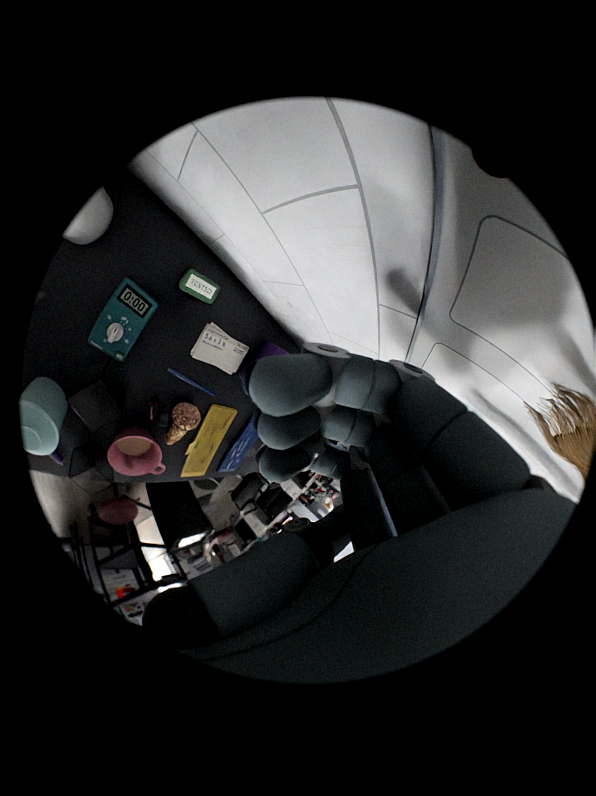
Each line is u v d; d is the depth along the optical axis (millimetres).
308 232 93
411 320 117
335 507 105
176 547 677
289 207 74
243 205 82
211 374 343
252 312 340
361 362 65
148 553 580
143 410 236
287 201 69
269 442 70
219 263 221
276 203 73
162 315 196
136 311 143
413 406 52
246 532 3229
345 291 142
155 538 1311
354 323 188
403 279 86
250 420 536
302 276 159
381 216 53
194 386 315
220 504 2405
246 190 64
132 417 218
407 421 53
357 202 52
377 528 60
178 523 743
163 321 203
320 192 54
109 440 178
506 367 60
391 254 74
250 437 591
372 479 85
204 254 190
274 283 212
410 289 90
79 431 111
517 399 63
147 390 231
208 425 393
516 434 81
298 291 197
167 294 184
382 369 64
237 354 368
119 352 145
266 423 69
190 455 383
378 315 143
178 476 385
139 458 238
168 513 746
